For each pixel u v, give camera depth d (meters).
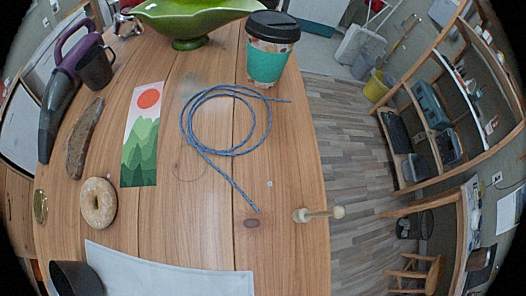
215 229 0.204
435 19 0.582
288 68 0.353
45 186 0.137
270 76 0.280
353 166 1.152
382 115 1.242
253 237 0.207
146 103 0.263
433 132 0.785
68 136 0.200
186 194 0.216
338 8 1.476
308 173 0.257
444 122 0.689
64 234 0.122
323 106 1.342
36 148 0.381
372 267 0.836
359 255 0.874
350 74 1.640
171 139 0.245
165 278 0.158
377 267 0.835
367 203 1.044
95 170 0.195
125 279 0.137
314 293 0.178
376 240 0.929
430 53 0.633
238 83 0.311
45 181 0.141
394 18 1.146
